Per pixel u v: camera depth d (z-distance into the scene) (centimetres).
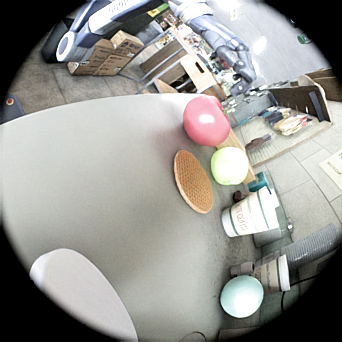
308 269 27.7
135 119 19.4
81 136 11.8
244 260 29.4
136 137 18.1
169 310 10.2
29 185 6.8
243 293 13.5
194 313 11.9
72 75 123.6
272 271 20.6
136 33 144.2
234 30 428.2
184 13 18.9
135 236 12.1
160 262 12.7
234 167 28.5
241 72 19.5
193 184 23.2
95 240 9.2
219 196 31.8
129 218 12.5
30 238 5.5
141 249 11.9
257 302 12.5
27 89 76.2
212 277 17.6
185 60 146.9
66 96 111.3
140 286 9.8
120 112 17.5
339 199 36.5
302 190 57.6
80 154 11.1
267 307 25.5
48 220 7.1
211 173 33.5
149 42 171.3
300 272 29.1
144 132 19.8
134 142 17.4
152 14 120.1
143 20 124.8
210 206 24.6
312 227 39.1
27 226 5.7
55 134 9.7
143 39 161.6
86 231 9.0
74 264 5.4
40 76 88.9
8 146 6.0
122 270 9.5
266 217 22.6
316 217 40.8
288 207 56.5
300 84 98.6
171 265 13.5
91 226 9.5
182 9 18.4
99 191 11.3
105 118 15.1
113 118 16.1
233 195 39.1
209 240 21.2
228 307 13.4
